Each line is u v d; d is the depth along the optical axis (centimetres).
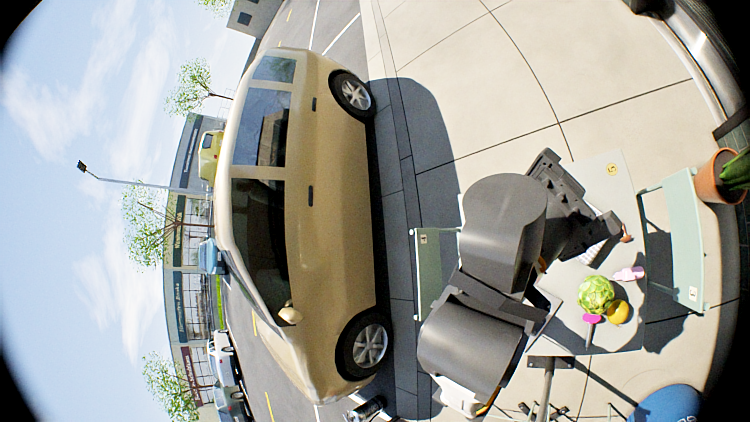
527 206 10.0
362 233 174.6
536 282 13.1
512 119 117.9
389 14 229.5
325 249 146.9
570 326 37.9
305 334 124.1
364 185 188.6
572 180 13.7
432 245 82.1
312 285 134.9
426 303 74.1
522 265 11.1
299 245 136.3
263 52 158.8
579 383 58.5
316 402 120.4
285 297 154.7
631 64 48.0
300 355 120.3
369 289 168.6
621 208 31.8
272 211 290.0
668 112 34.6
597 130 74.2
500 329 11.0
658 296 37.5
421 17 184.7
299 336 123.1
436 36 168.8
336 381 126.6
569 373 66.0
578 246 15.6
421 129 178.5
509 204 10.9
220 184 126.5
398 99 203.3
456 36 151.3
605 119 69.3
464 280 12.1
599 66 66.2
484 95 133.8
